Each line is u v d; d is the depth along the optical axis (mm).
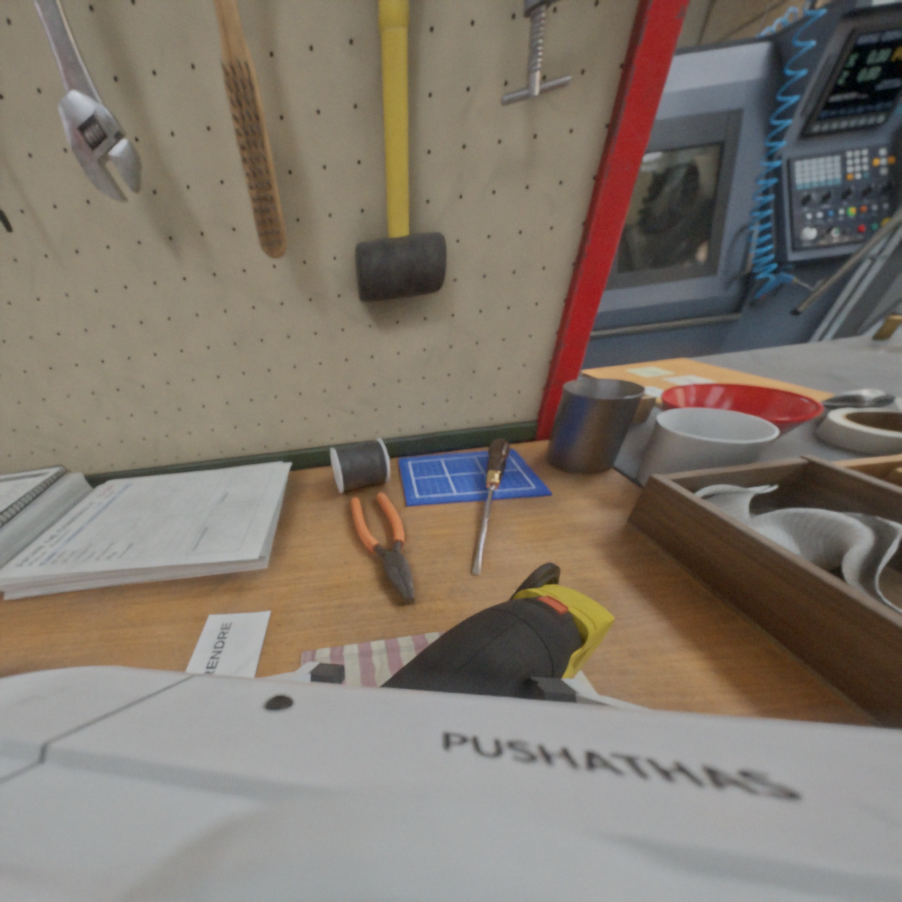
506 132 340
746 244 1706
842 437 413
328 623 287
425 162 350
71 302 409
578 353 462
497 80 318
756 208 1664
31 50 295
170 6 285
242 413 504
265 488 435
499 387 499
